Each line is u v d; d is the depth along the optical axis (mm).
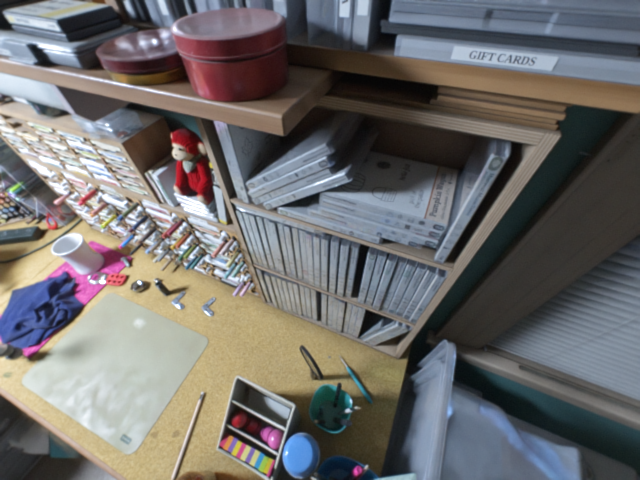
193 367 750
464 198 339
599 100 212
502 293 593
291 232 525
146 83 261
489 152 287
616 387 710
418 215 377
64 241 894
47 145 700
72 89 338
